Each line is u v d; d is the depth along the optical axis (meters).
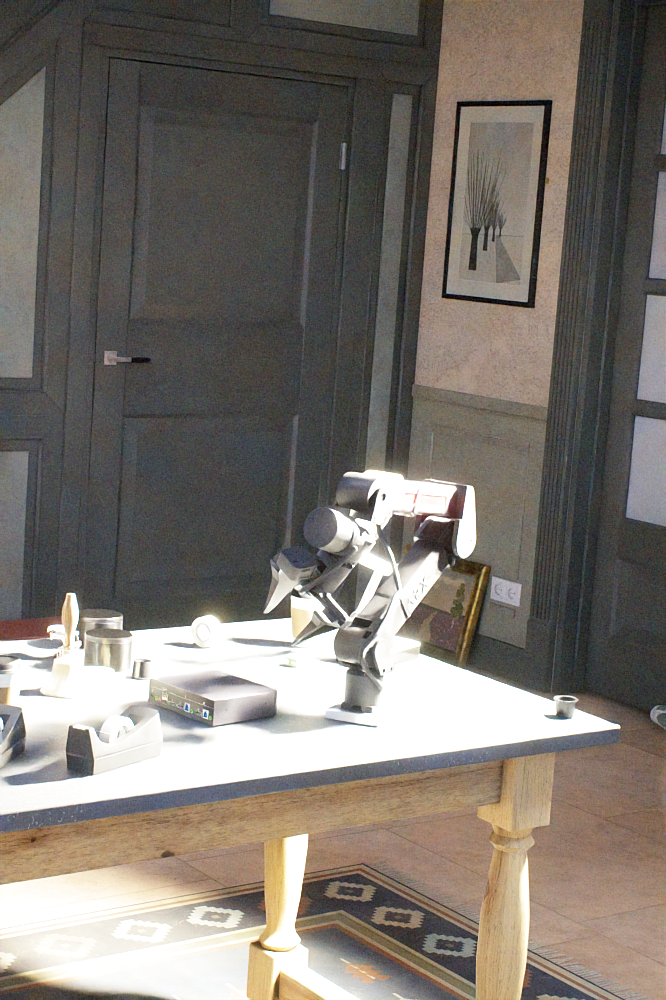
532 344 6.503
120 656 3.146
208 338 6.470
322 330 6.744
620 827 5.051
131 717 2.685
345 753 2.766
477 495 6.765
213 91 6.320
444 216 6.859
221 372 6.524
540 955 4.106
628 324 6.284
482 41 6.659
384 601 2.970
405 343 6.971
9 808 2.413
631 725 6.120
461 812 5.082
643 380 6.262
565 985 3.949
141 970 3.872
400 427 7.025
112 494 6.350
